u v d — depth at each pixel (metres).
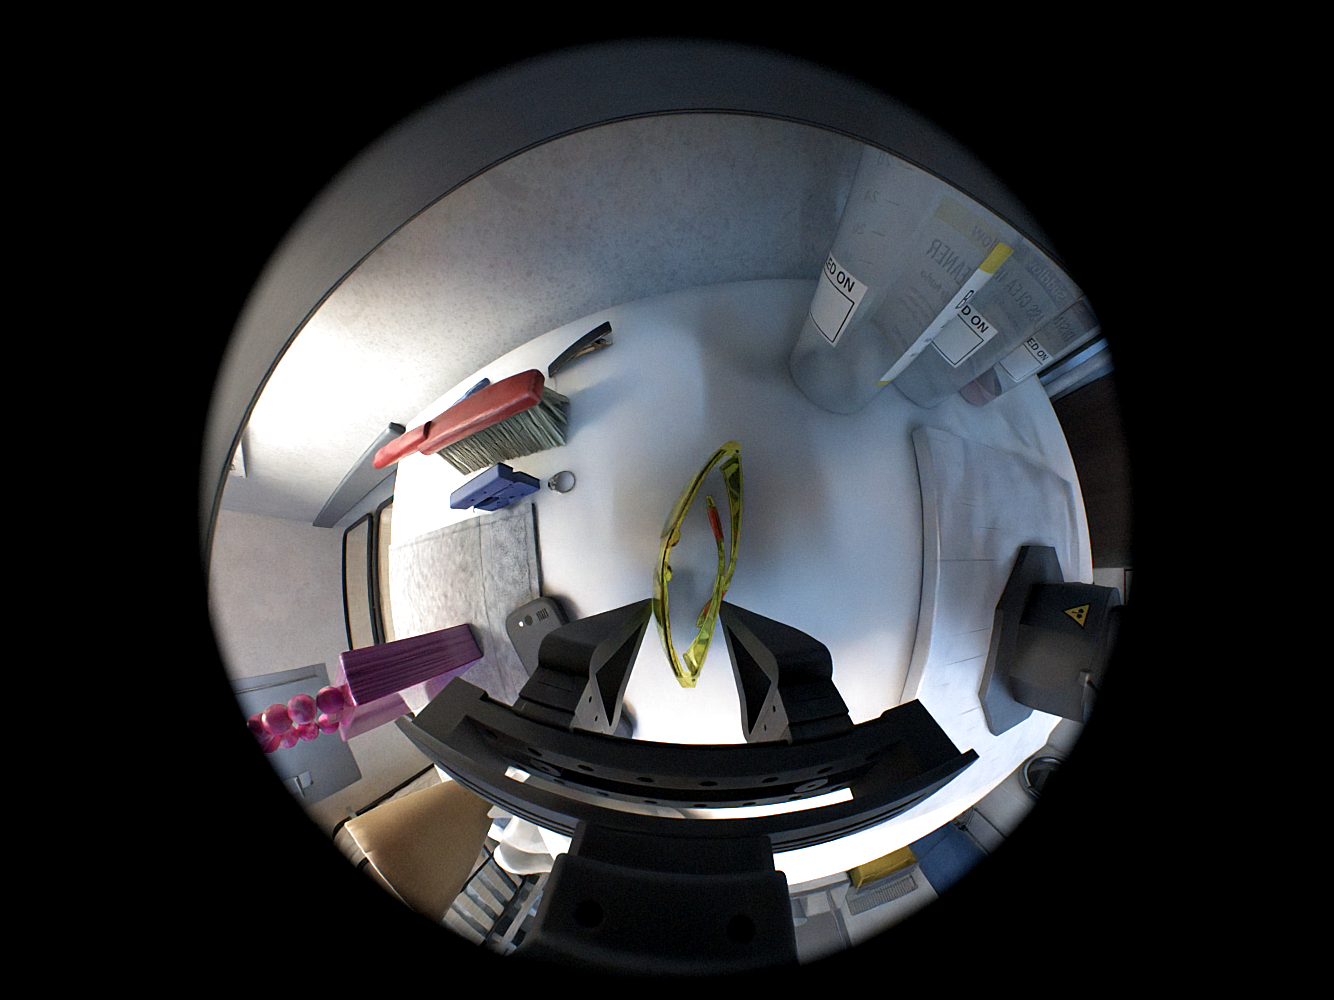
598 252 0.158
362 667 0.065
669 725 0.138
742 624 0.089
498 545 0.180
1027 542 0.082
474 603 0.176
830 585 0.138
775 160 0.071
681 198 0.113
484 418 0.139
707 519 0.159
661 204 0.118
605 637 0.072
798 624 0.138
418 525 0.214
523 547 0.175
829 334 0.102
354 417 0.200
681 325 0.192
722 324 0.185
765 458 0.160
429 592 0.190
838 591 0.136
